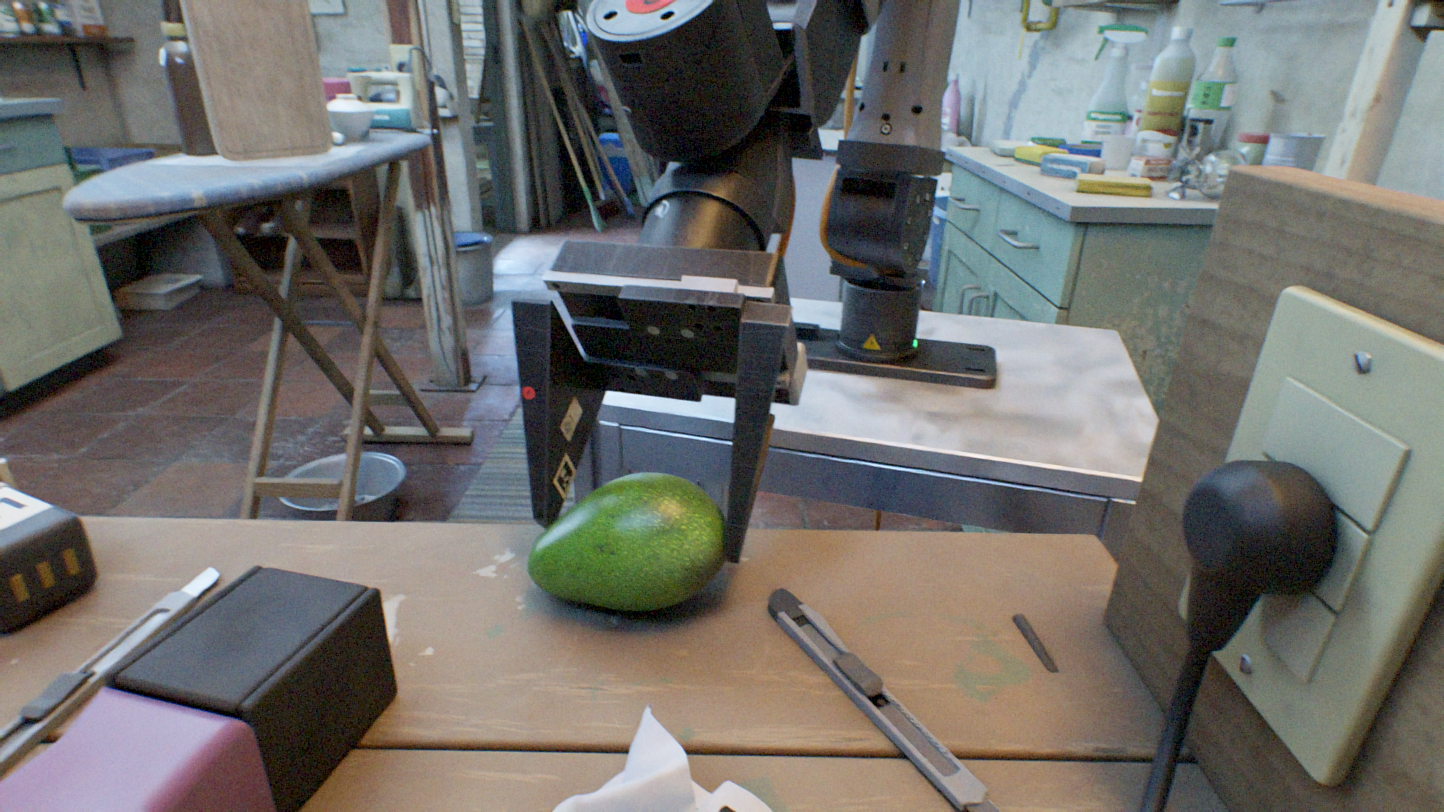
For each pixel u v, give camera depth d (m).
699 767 0.275
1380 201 0.208
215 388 2.756
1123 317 1.355
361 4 3.469
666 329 0.332
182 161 1.525
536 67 4.787
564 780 0.269
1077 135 2.285
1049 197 1.349
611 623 0.342
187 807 0.209
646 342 0.350
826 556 0.389
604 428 0.583
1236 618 0.227
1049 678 0.317
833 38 0.418
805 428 0.540
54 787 0.203
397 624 0.339
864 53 5.712
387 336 3.263
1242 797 0.255
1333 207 0.222
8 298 2.457
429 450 2.371
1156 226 1.290
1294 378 0.226
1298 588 0.213
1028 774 0.275
